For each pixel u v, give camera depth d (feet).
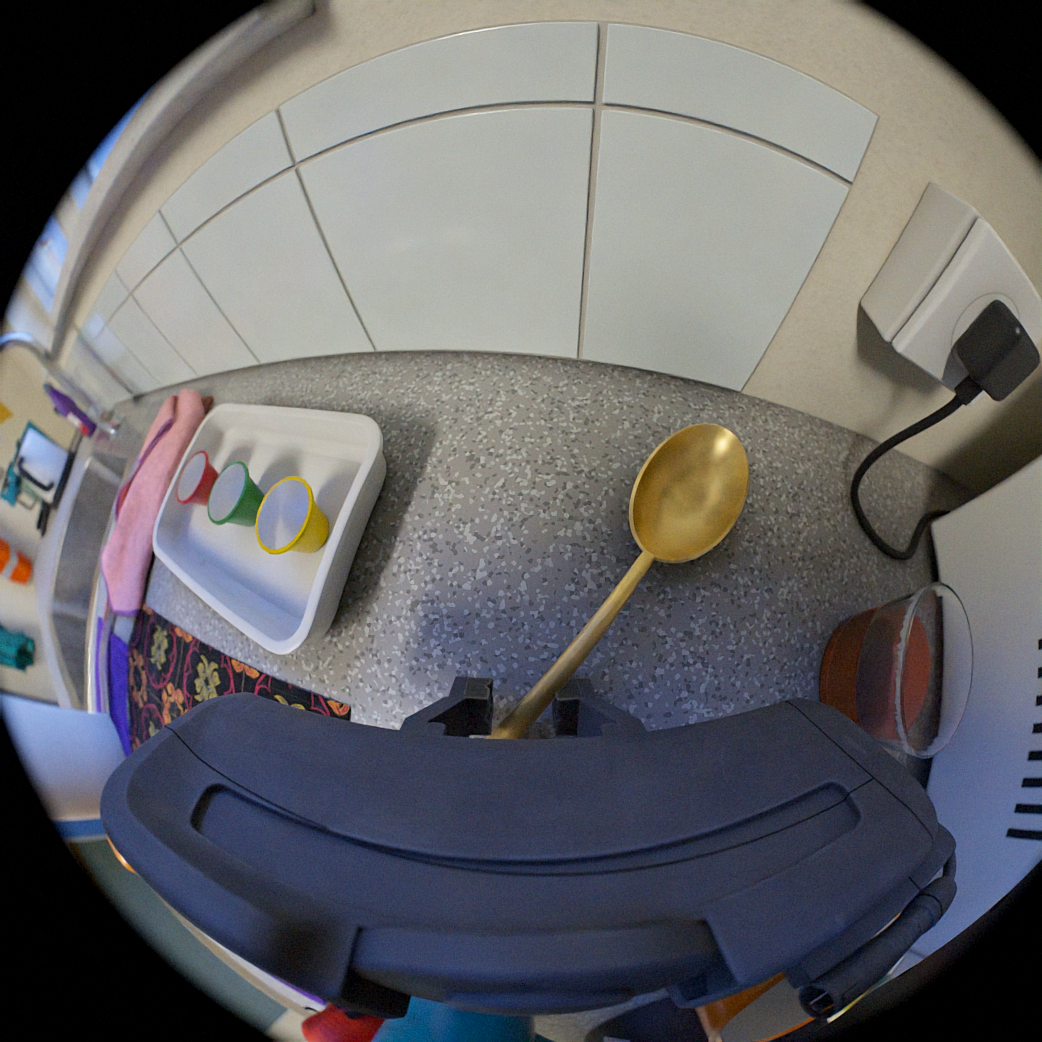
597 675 0.451
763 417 0.634
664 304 0.492
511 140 0.255
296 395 0.648
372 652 0.450
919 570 0.507
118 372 0.546
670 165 0.266
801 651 0.457
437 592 0.490
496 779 0.195
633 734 0.257
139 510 0.461
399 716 0.416
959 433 0.475
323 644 0.448
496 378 0.648
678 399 0.639
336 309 0.543
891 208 0.182
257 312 0.510
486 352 0.679
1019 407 0.273
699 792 0.178
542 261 0.450
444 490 0.553
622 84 0.164
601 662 0.458
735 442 0.531
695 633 0.474
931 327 0.228
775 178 0.233
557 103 0.202
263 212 0.278
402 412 0.616
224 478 0.440
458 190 0.330
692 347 0.566
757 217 0.299
